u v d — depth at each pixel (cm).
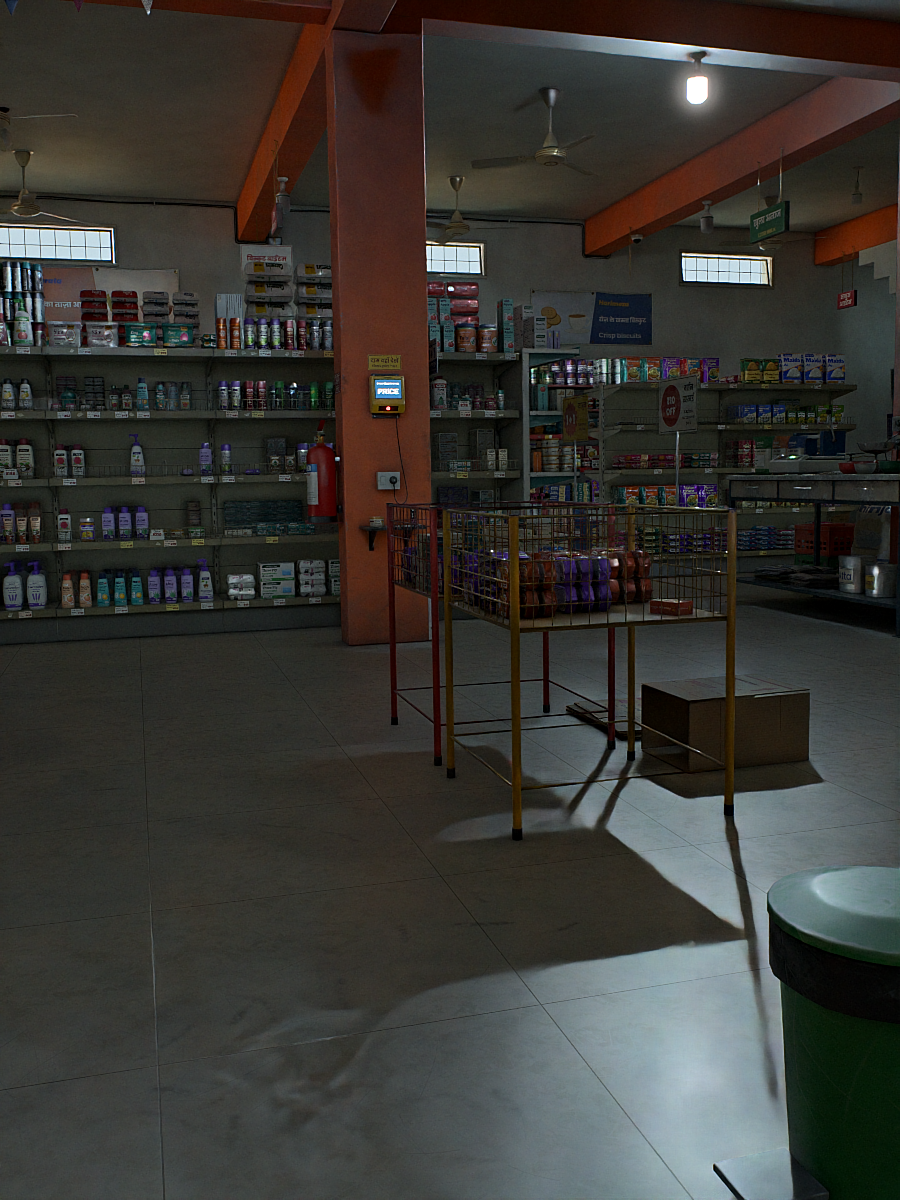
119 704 418.4
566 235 1067.7
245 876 235.5
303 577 617.1
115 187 920.7
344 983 185.0
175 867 241.7
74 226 942.2
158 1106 149.4
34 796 297.9
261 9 517.8
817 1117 123.6
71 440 612.5
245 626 610.3
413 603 559.3
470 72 671.2
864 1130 119.6
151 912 216.7
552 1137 141.0
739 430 896.5
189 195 951.5
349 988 183.2
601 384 890.7
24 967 192.9
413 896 222.8
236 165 862.7
